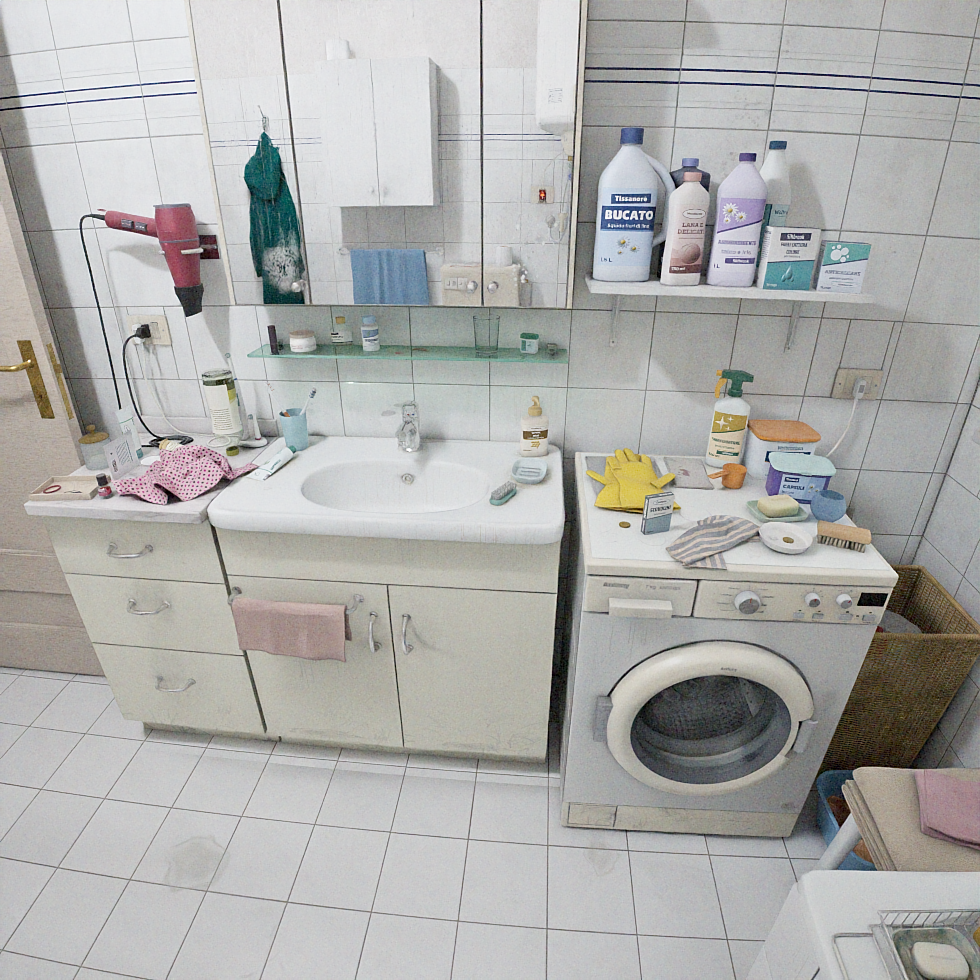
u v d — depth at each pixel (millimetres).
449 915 1348
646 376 1544
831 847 1231
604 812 1496
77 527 1397
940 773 1082
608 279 1303
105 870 1414
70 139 1382
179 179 1410
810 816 1558
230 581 1431
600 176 1248
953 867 943
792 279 1240
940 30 1142
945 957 739
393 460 1559
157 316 1567
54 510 1337
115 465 1436
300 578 1407
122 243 1492
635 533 1233
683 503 1348
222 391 1476
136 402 1700
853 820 1164
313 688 1576
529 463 1517
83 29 1269
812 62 1196
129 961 1234
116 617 1523
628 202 1228
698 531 1190
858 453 1589
